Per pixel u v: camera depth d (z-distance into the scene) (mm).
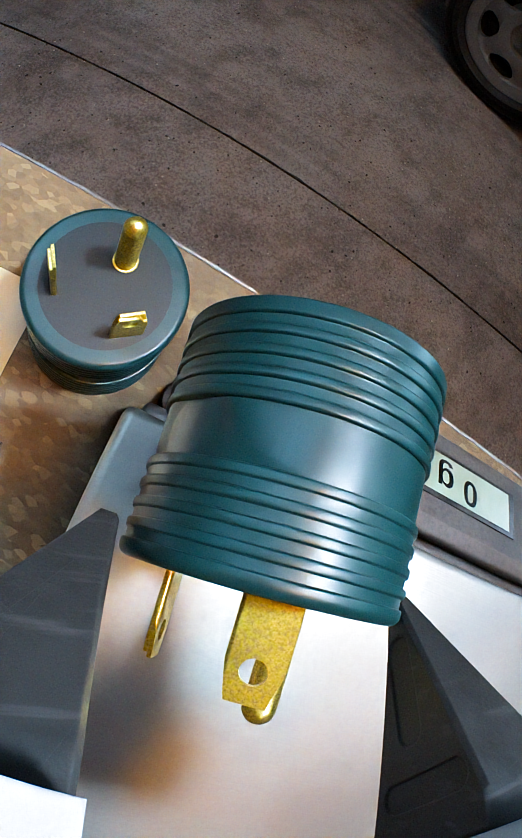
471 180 1485
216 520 87
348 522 87
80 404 222
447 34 1431
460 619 217
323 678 194
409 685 99
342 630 199
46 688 58
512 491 265
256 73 1289
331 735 192
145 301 182
